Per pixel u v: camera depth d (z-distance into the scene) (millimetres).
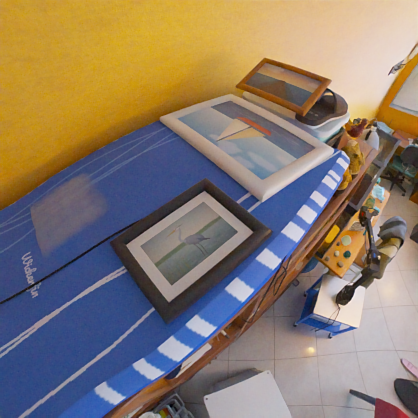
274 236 345
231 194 400
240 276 308
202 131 508
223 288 297
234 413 988
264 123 533
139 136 529
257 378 1104
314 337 1953
